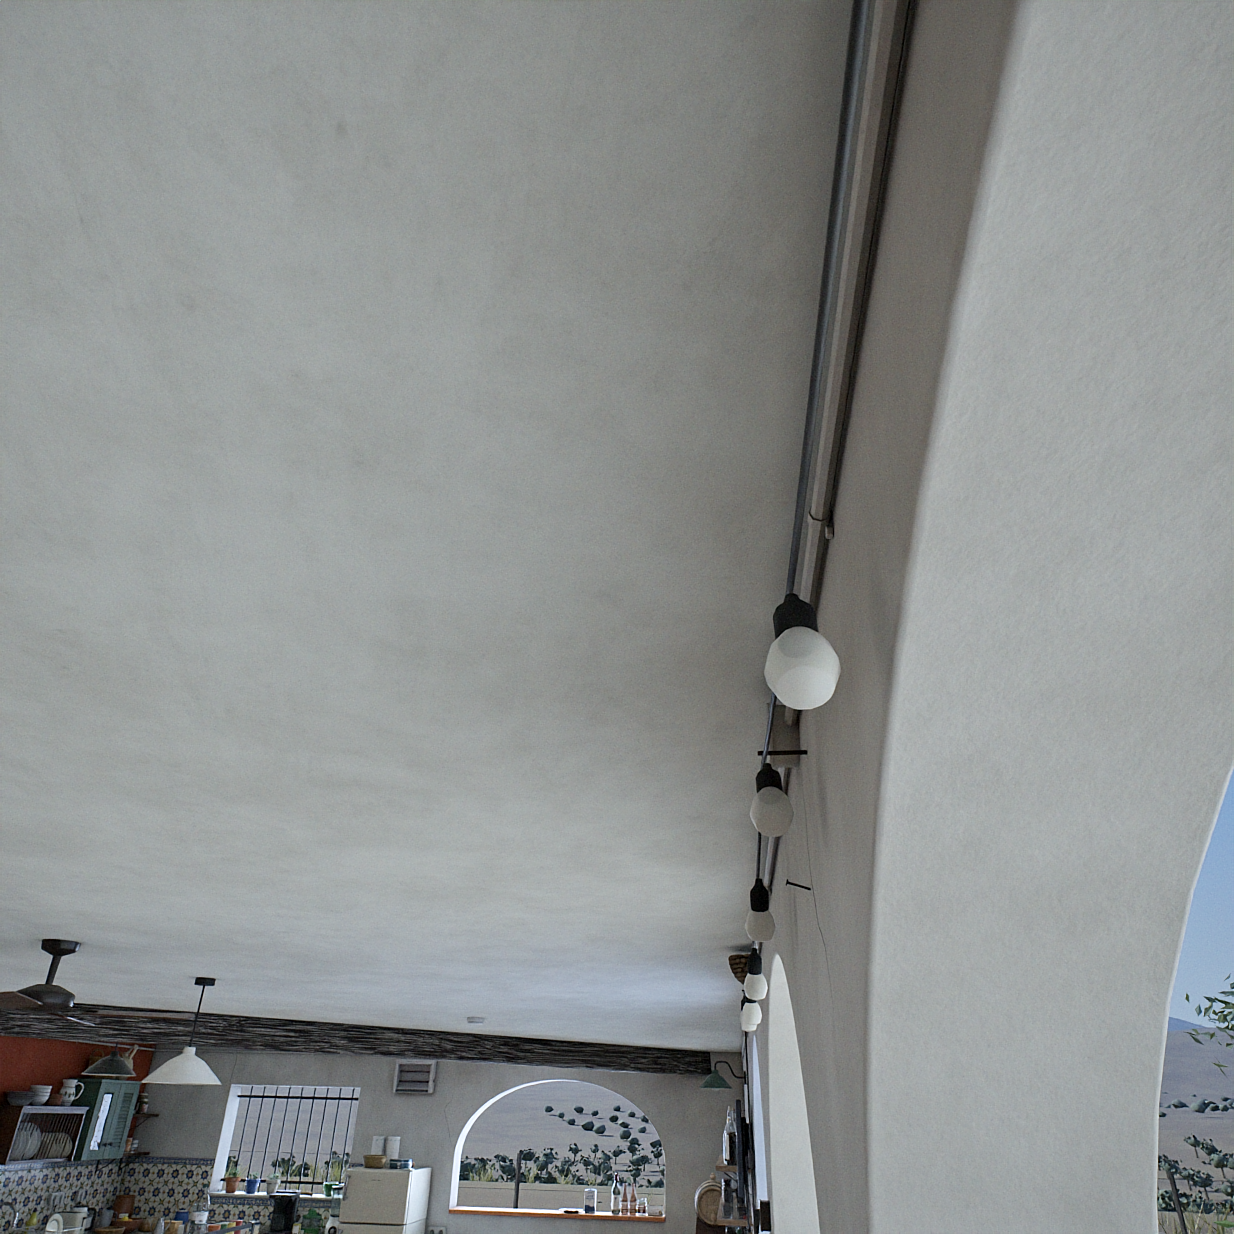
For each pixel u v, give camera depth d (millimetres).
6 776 1651
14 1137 6524
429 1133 7951
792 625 543
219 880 2372
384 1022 6106
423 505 882
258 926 2965
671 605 1043
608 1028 6117
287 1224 7606
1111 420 411
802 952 1220
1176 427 412
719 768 1525
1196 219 341
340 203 590
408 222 602
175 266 637
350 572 996
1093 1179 685
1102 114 312
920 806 593
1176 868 602
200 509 897
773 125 537
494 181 574
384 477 845
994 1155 691
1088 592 484
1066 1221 691
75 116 542
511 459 817
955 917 637
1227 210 338
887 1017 676
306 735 1434
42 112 540
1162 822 583
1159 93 306
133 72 518
